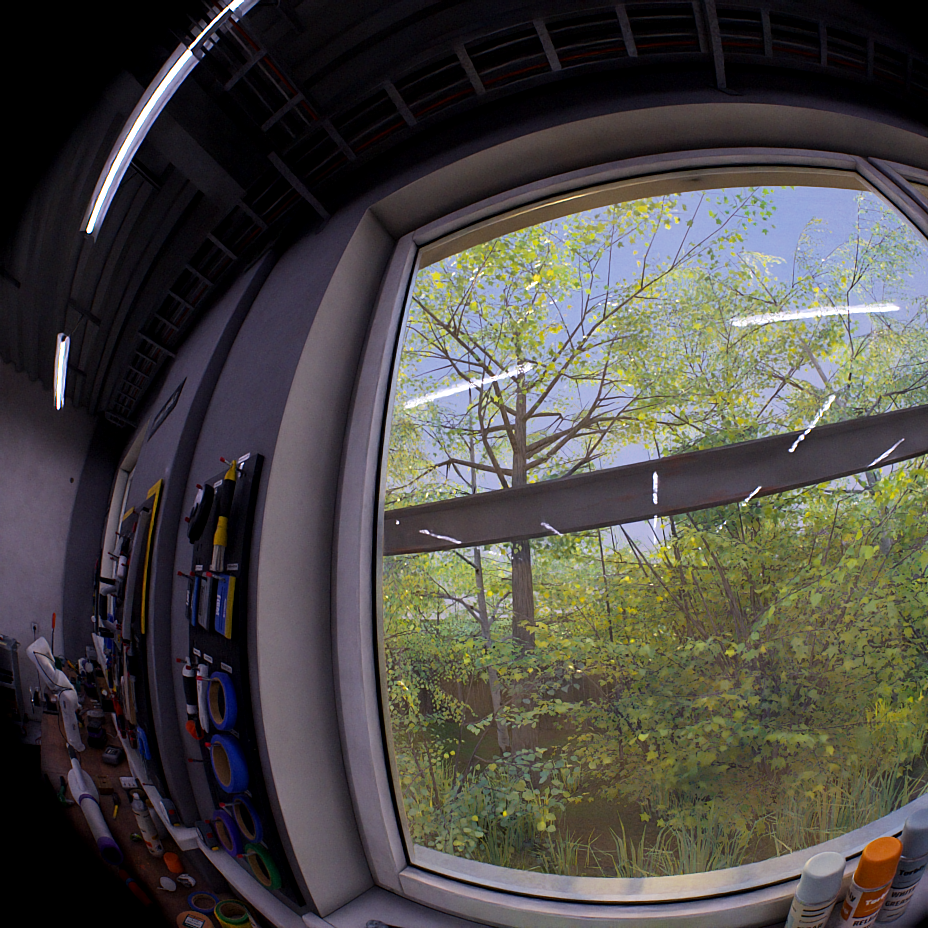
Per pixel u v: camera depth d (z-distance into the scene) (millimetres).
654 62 714
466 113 966
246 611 421
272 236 1048
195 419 724
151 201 691
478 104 919
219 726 316
